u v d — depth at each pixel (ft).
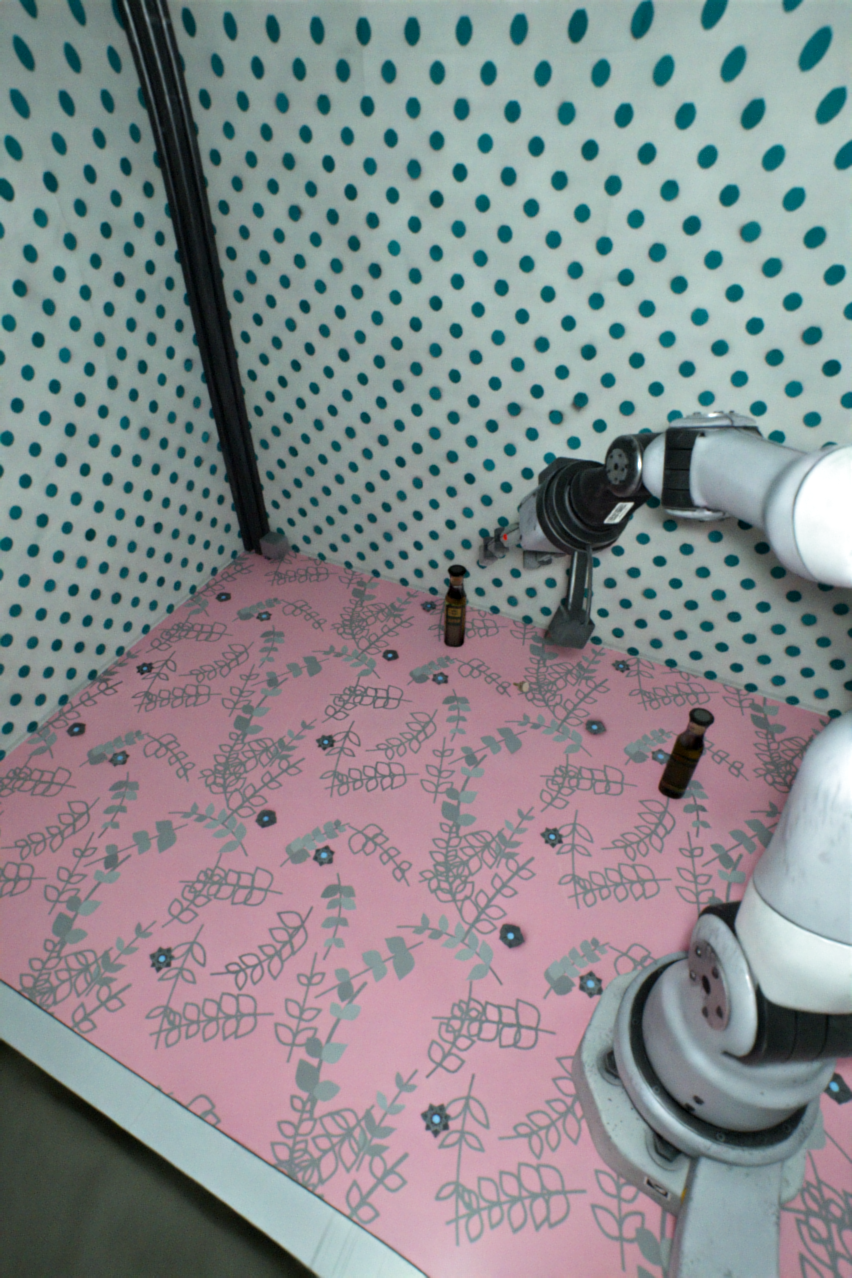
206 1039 1.699
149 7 1.911
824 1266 1.411
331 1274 1.388
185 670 2.634
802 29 1.443
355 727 2.414
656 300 1.844
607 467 1.423
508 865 2.027
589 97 1.627
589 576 1.606
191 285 2.393
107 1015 1.739
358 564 3.041
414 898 1.958
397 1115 1.576
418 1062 1.657
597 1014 1.587
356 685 2.562
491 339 2.126
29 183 1.824
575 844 2.074
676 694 2.508
